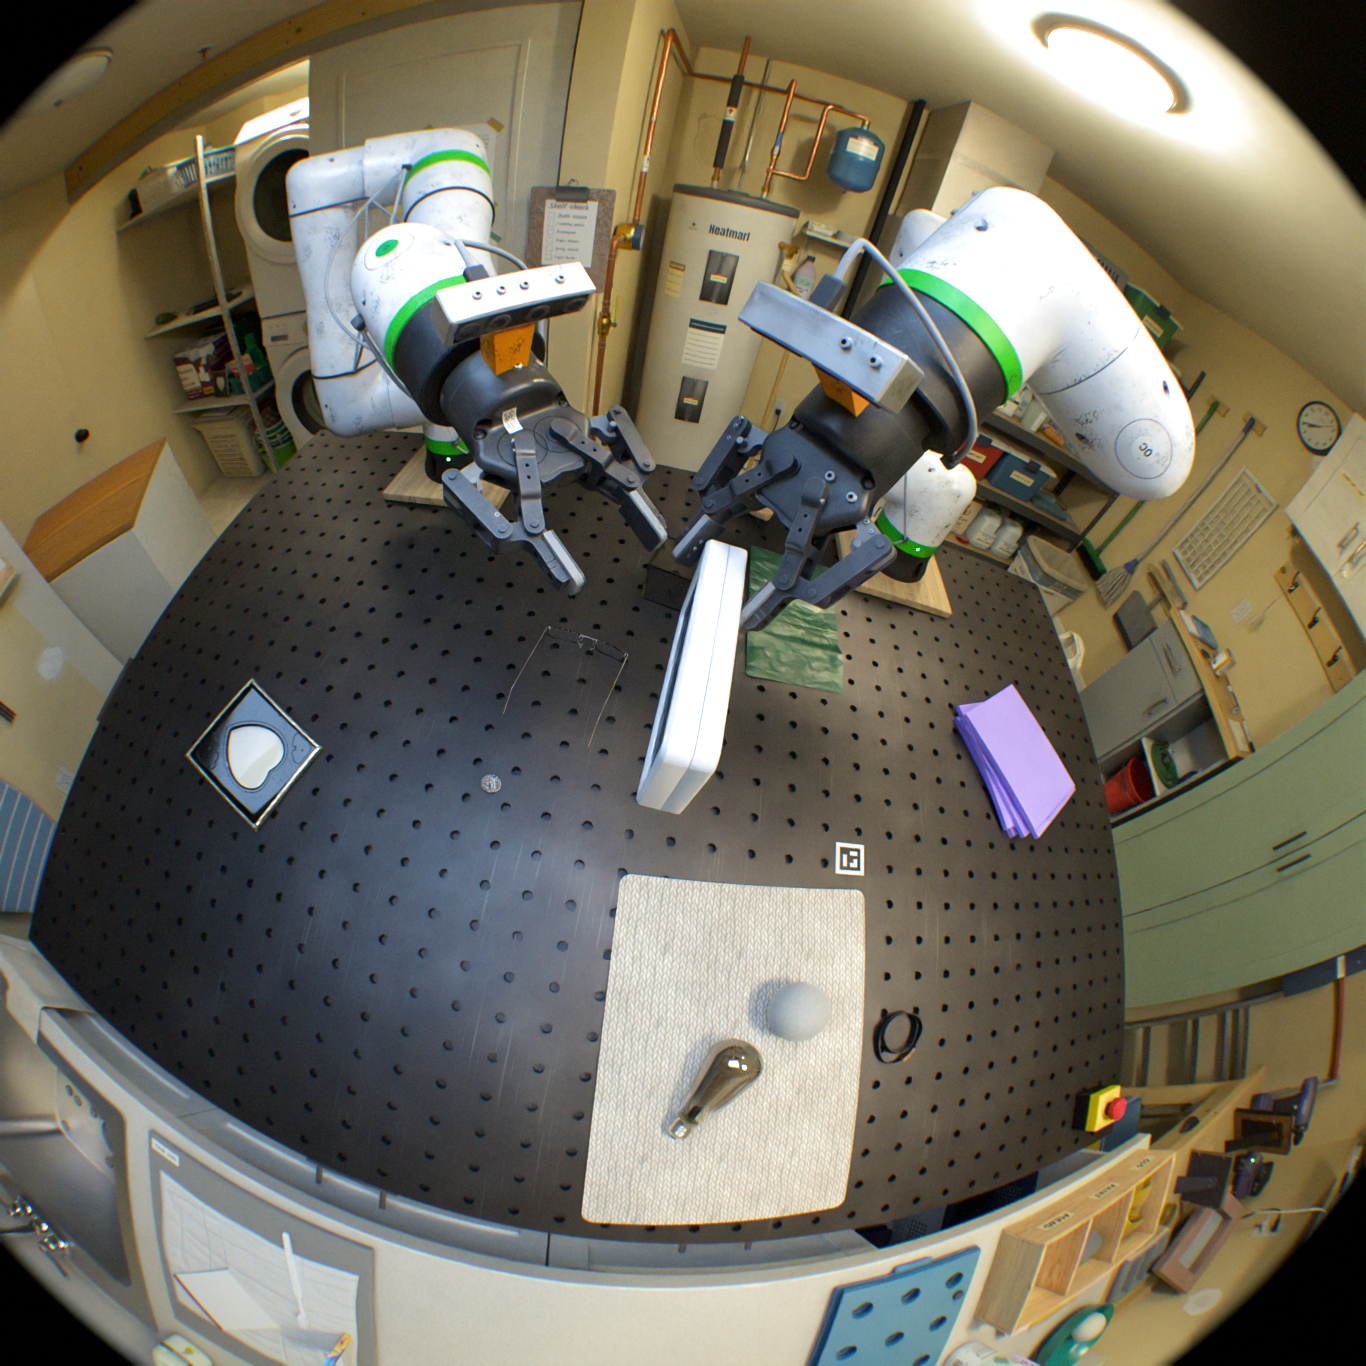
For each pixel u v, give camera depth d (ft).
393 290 0.775
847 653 2.574
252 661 2.011
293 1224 0.672
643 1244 1.243
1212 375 3.165
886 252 4.528
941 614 2.864
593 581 2.574
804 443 0.863
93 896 1.174
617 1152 1.216
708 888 1.818
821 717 2.328
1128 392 0.526
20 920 1.463
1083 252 0.417
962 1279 0.684
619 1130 1.268
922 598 2.855
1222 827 2.782
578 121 2.083
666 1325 0.701
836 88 2.841
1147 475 0.610
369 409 2.133
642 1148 1.235
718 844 1.931
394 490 2.703
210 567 2.274
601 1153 1.207
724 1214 1.086
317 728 1.907
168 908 1.309
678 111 3.605
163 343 4.131
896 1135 1.291
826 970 1.682
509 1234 1.160
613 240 3.204
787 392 7.612
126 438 4.268
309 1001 1.315
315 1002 1.320
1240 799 2.611
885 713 2.400
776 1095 1.390
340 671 2.073
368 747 1.910
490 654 2.247
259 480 6.876
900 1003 1.627
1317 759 1.626
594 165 2.456
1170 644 4.180
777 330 0.597
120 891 1.251
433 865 1.710
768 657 2.440
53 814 2.165
